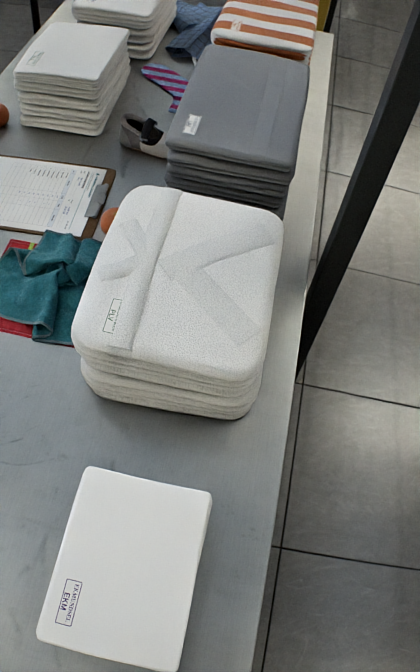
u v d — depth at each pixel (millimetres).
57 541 793
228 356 809
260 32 1313
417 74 757
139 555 705
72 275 1024
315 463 1860
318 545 1710
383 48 3459
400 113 819
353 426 1950
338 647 1543
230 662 730
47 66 1156
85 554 697
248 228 942
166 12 1479
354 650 1542
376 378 2067
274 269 908
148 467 874
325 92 1493
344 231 1058
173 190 971
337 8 3718
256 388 887
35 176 1184
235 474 884
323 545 1712
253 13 1371
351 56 3334
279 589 1624
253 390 884
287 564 1668
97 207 1139
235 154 1021
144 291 845
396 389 2051
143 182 1212
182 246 905
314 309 1281
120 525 724
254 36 1299
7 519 800
